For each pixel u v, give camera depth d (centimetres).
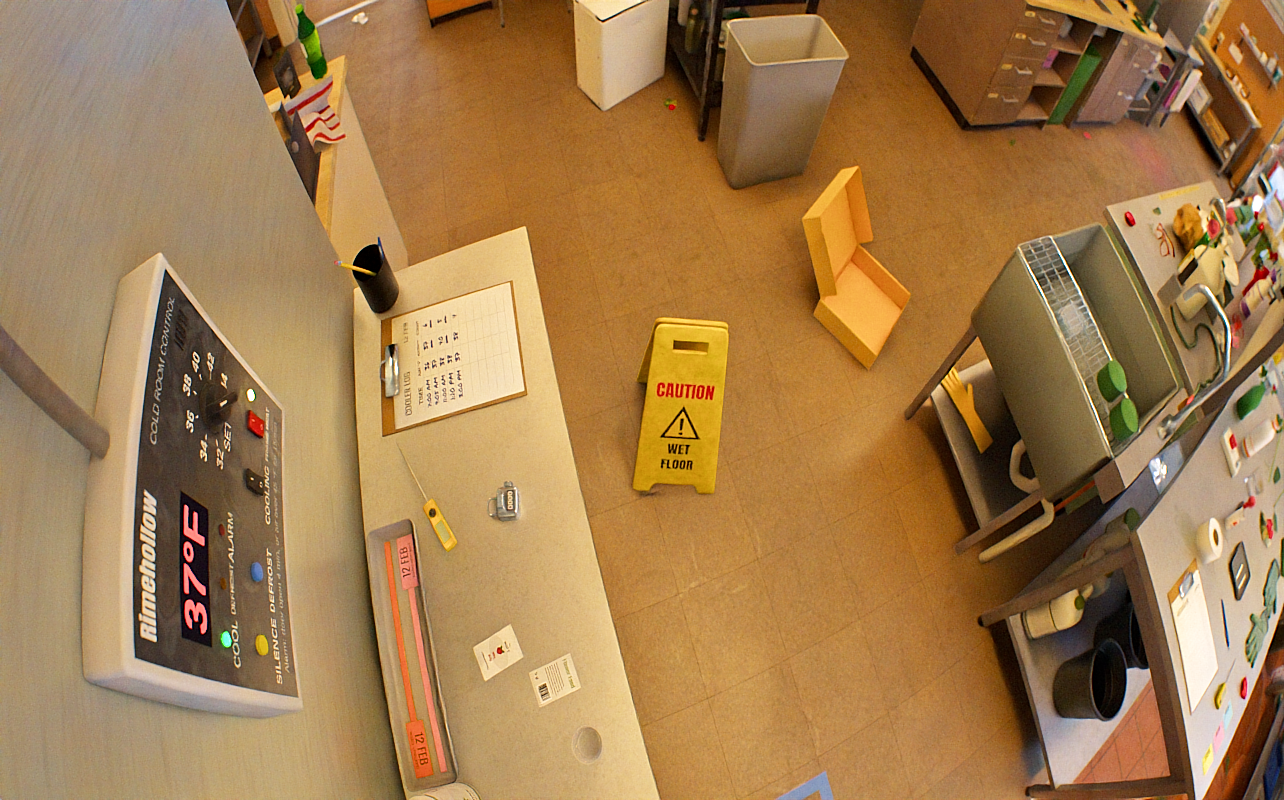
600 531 184.6
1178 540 97.1
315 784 52.5
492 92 266.3
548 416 101.3
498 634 85.6
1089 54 265.0
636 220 236.1
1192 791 70.7
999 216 259.9
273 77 277.1
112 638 22.3
